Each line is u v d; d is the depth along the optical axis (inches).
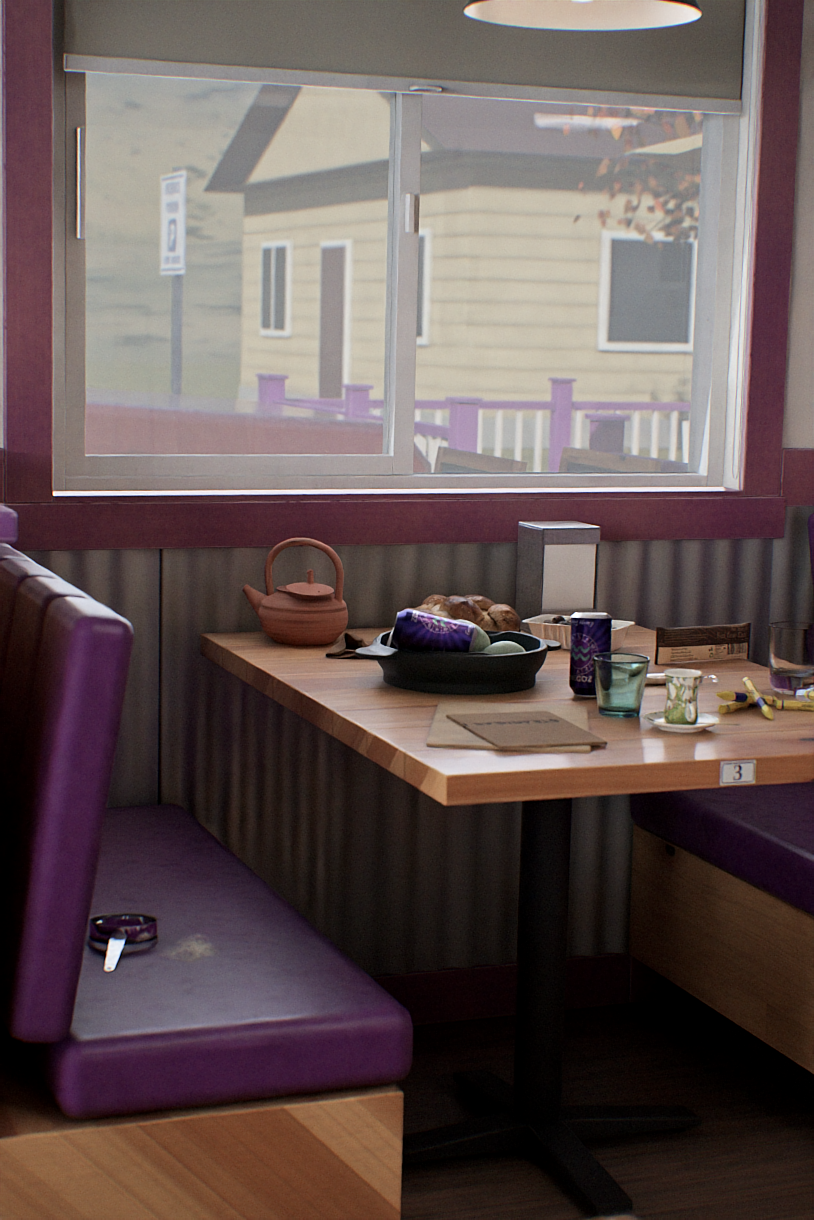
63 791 91.59
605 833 153.63
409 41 140.41
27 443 133.74
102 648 91.21
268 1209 97.65
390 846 147.59
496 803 149.83
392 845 147.57
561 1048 126.89
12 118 130.49
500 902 150.94
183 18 134.78
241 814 143.00
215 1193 96.57
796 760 104.74
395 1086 99.88
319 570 142.66
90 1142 94.02
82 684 91.18
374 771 145.92
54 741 91.78
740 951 139.04
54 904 92.10
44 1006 92.62
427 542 144.49
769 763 104.20
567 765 100.73
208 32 135.49
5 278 131.76
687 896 145.84
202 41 135.43
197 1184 96.18
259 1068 96.63
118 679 91.77
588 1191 119.09
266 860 143.99
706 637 132.25
